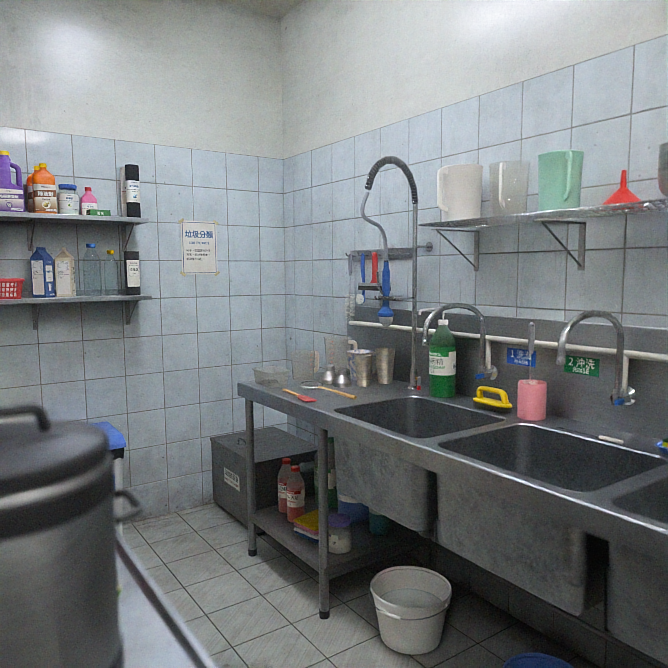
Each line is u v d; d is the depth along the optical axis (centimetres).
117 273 305.0
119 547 112.1
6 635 62.7
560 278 203.7
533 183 210.1
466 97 232.9
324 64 311.5
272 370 362.5
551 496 135.8
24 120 275.1
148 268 313.8
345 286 309.5
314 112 322.4
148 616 90.9
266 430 354.9
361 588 252.7
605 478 174.7
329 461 300.5
